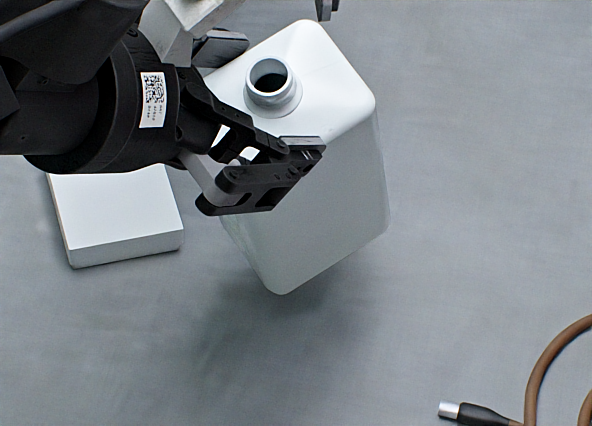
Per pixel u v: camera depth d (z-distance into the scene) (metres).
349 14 1.325
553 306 1.172
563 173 1.243
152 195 1.176
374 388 1.124
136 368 1.122
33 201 1.199
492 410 1.107
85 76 0.771
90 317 1.144
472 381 1.132
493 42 1.316
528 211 1.220
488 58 1.306
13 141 0.780
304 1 1.331
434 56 1.304
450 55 1.306
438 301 1.169
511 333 1.156
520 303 1.172
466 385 1.129
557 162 1.249
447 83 1.288
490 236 1.204
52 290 1.155
